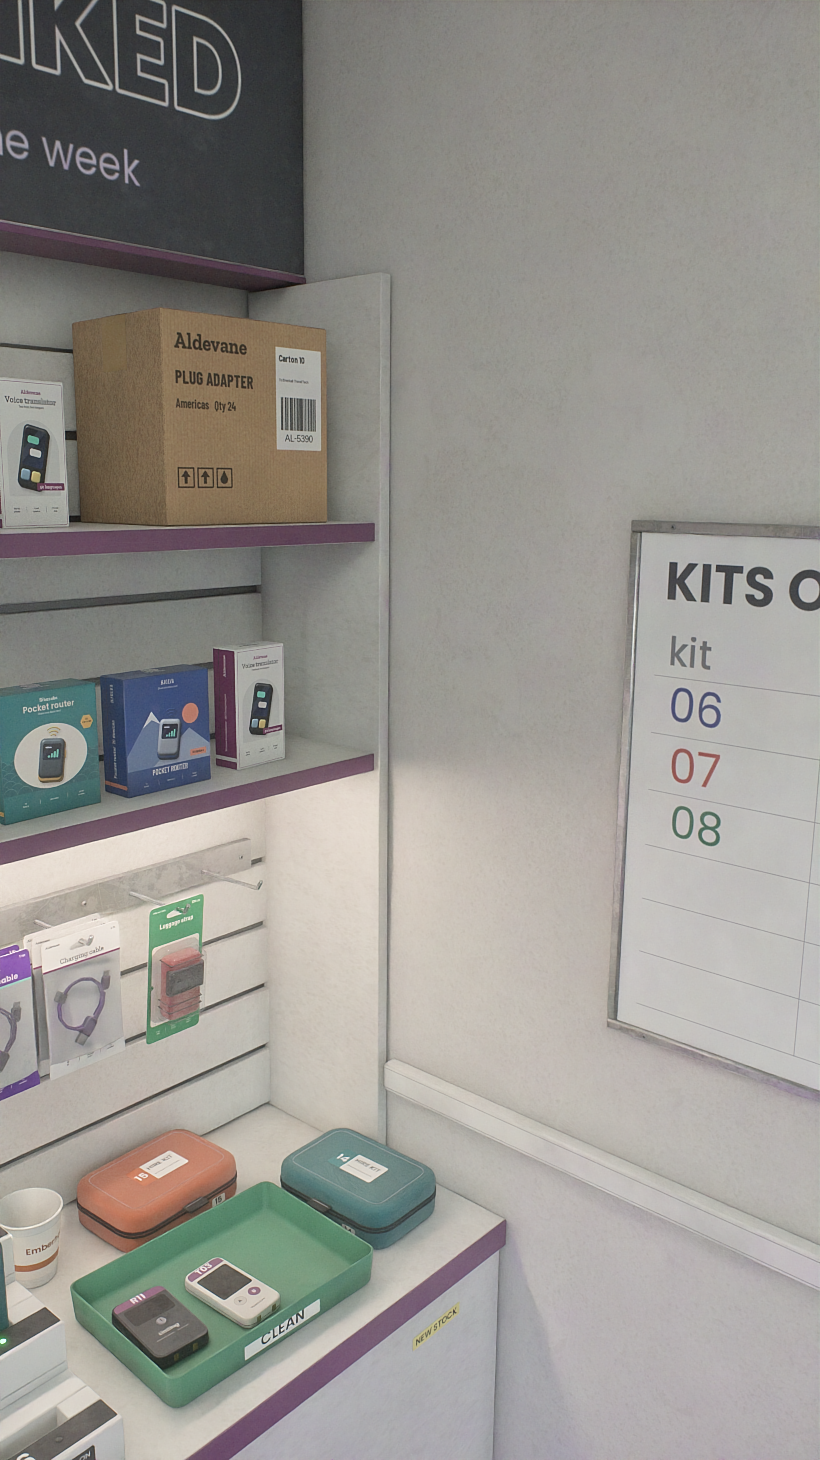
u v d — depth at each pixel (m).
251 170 1.412
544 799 1.378
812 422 1.097
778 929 1.187
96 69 1.239
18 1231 1.345
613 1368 1.439
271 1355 1.274
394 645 1.502
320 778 1.457
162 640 1.512
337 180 1.447
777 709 1.152
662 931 1.281
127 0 1.253
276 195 1.446
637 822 1.282
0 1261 1.146
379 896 1.563
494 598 1.382
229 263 1.410
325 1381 1.281
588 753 1.326
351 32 1.396
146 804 1.271
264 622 1.633
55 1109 1.493
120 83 1.262
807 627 1.119
